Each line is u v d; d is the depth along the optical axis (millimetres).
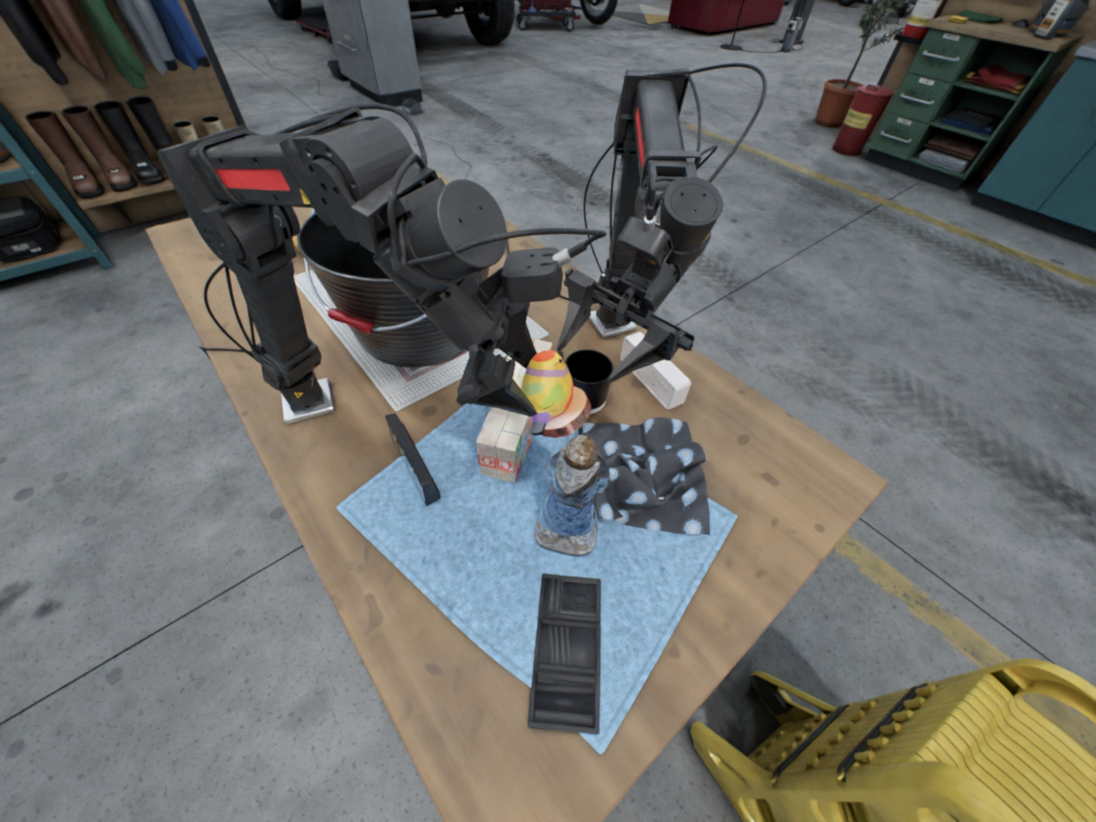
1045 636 1364
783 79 5152
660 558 661
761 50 6005
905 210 3150
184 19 1914
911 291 2515
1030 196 2969
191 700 1182
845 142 3709
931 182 3459
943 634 1357
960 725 612
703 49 5922
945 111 3334
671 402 830
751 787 951
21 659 1227
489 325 412
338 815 1051
